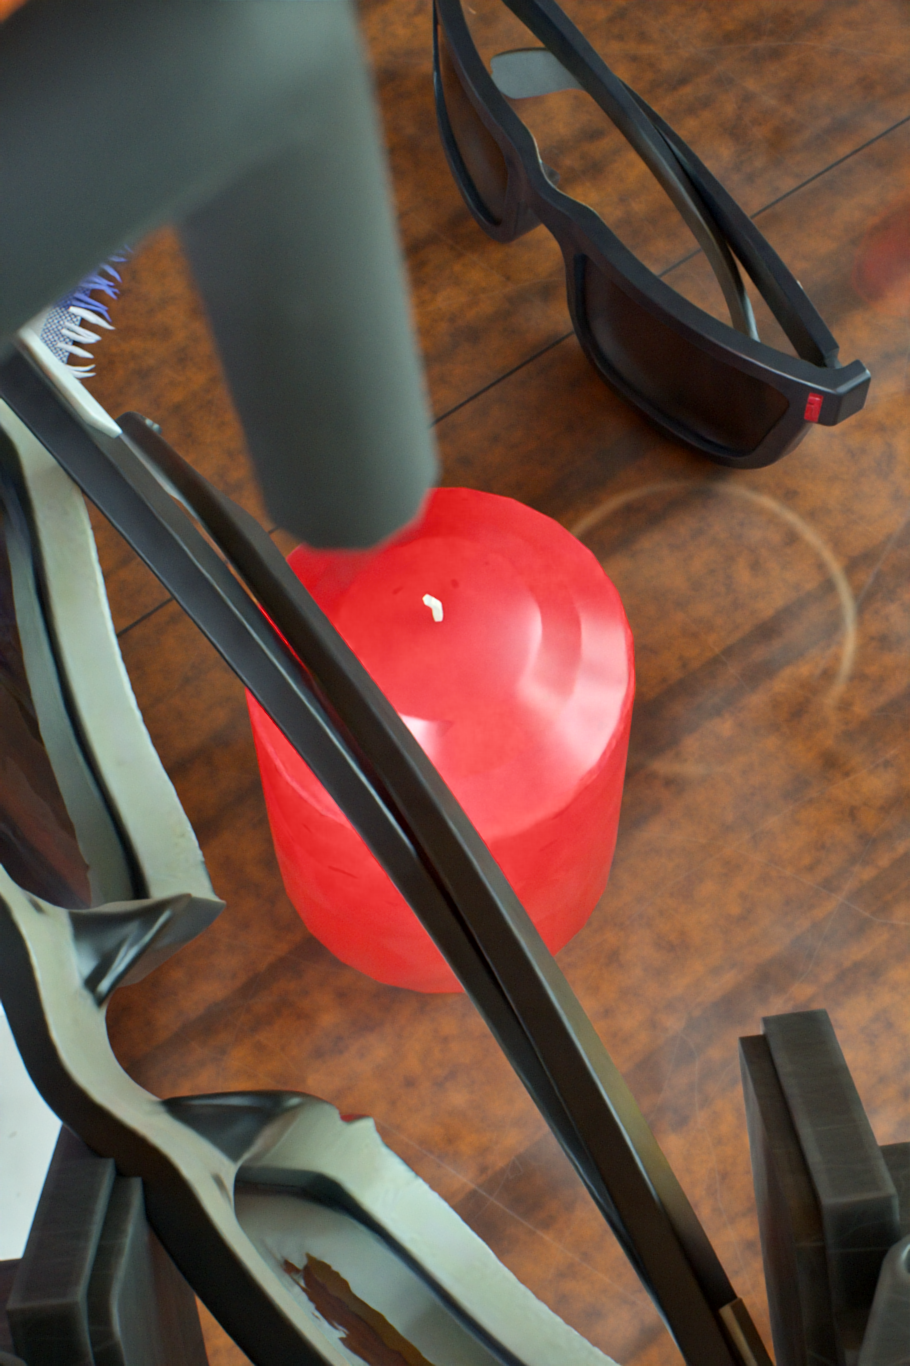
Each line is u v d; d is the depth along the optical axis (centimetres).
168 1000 53.7
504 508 48.9
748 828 56.4
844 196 61.8
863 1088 54.8
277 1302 20.8
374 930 51.4
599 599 48.5
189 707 55.8
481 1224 53.0
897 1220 19.4
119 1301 19.2
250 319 5.7
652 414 58.8
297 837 49.4
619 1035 54.6
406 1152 53.3
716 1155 54.0
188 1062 53.3
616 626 48.5
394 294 6.0
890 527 59.1
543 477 58.5
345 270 5.6
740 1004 55.1
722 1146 54.1
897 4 63.8
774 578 58.3
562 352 59.6
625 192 61.2
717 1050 54.7
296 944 54.4
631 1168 21.4
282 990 54.1
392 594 46.6
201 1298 20.9
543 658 47.0
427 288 59.8
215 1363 51.4
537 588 47.5
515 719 46.8
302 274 5.5
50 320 58.4
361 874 48.8
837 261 61.2
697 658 57.5
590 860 51.7
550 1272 52.8
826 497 59.1
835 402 55.1
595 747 47.7
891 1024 55.3
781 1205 20.3
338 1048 53.8
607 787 49.4
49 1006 21.3
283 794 48.1
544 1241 53.0
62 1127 21.8
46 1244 19.7
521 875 49.3
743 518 58.7
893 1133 54.5
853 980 55.5
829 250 61.2
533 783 47.2
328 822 47.2
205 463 57.7
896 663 58.0
